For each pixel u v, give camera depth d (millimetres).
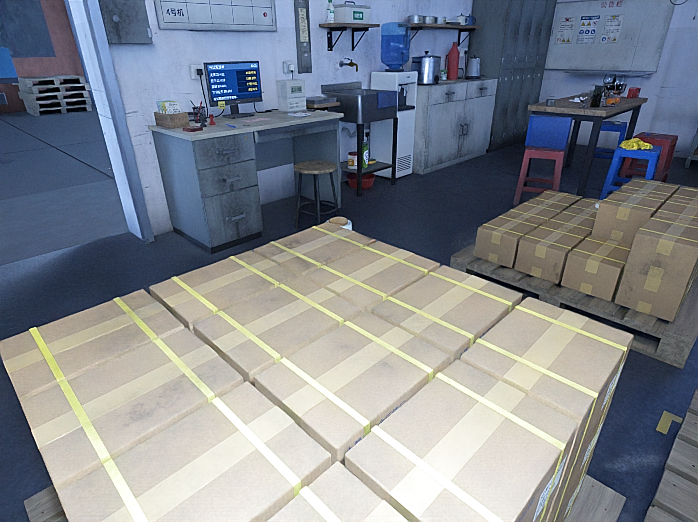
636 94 3893
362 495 558
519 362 787
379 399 710
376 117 3594
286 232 3046
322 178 3456
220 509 543
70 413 691
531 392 722
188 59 2814
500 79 4828
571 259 1969
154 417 682
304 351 825
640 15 4723
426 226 3111
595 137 3311
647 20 4695
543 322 900
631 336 853
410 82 3920
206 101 2987
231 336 871
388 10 3928
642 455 1354
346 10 3341
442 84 4142
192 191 2621
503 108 5101
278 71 3316
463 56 4980
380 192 3859
